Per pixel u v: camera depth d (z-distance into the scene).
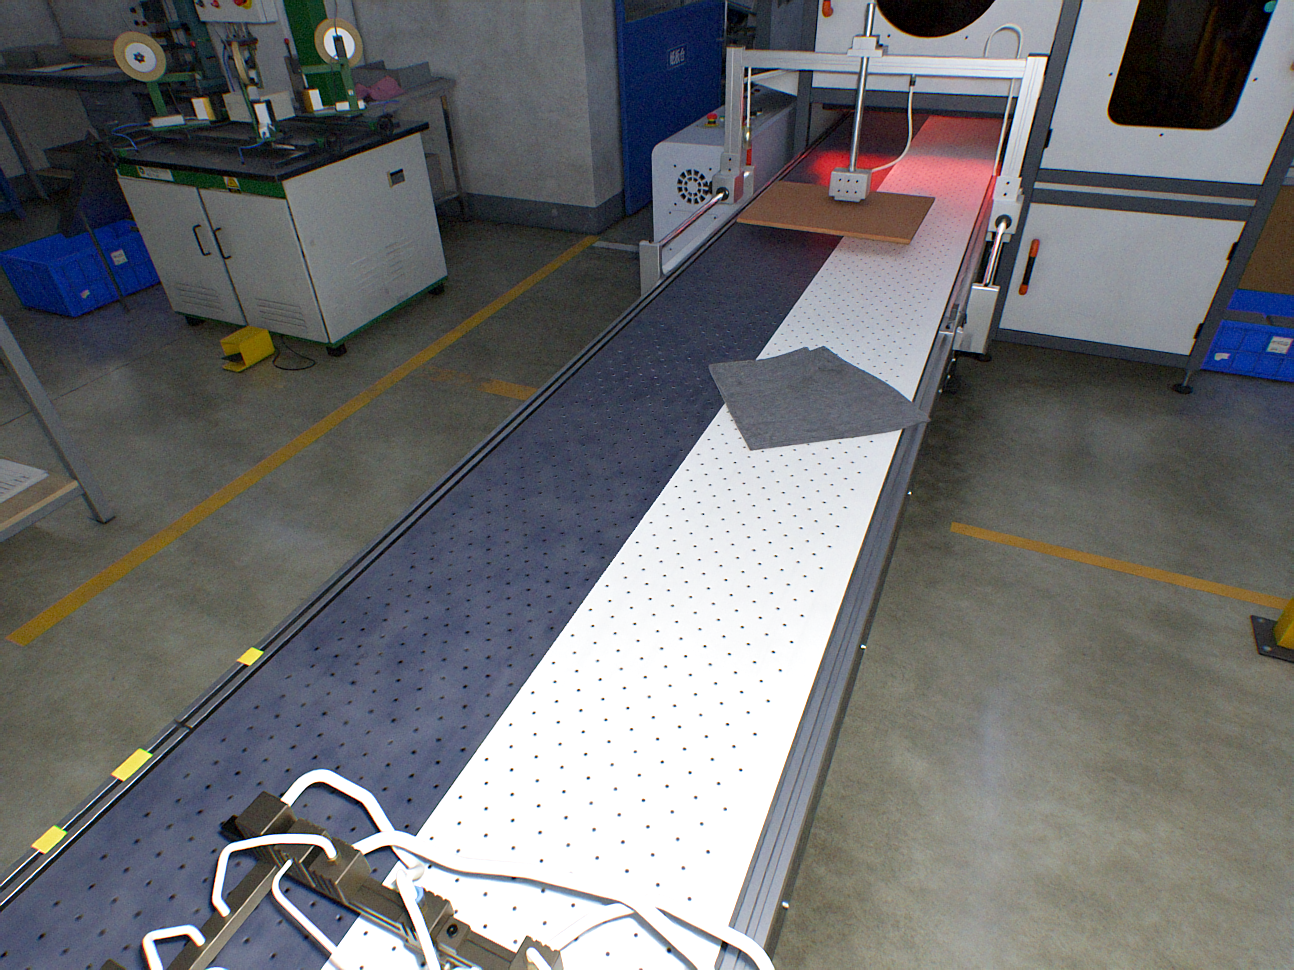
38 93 5.471
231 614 2.183
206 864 0.789
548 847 0.793
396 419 2.999
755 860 0.798
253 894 0.642
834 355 1.595
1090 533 2.352
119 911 0.755
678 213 2.805
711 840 0.794
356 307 3.435
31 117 5.464
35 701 1.959
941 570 2.242
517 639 1.020
